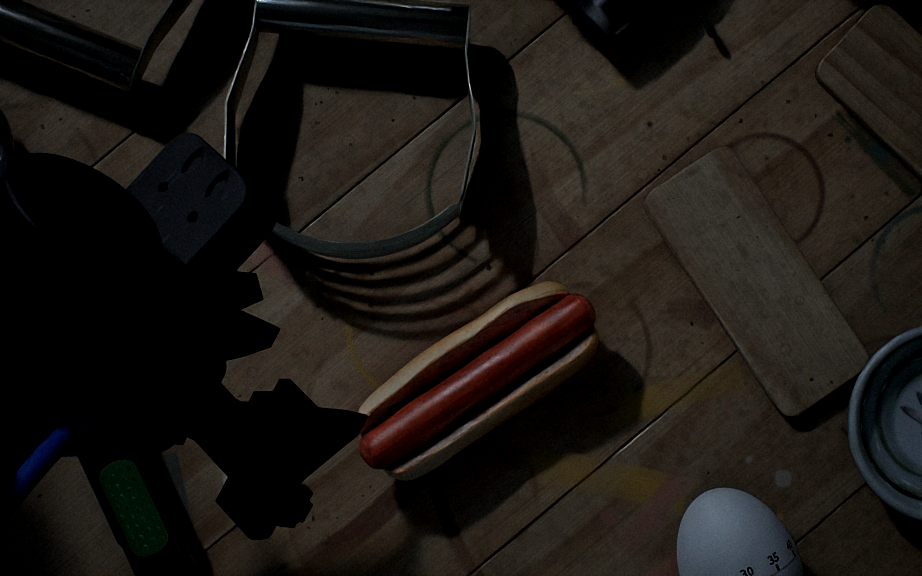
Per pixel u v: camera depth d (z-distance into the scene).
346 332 1.024
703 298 1.023
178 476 1.018
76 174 0.749
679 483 1.020
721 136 1.032
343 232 1.027
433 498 1.019
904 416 1.014
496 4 1.035
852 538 1.019
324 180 1.029
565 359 0.990
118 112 1.031
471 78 1.033
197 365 0.819
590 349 0.989
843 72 1.025
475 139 1.031
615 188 1.030
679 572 0.986
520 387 0.995
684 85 1.033
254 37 1.007
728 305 1.017
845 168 1.031
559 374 0.989
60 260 0.709
